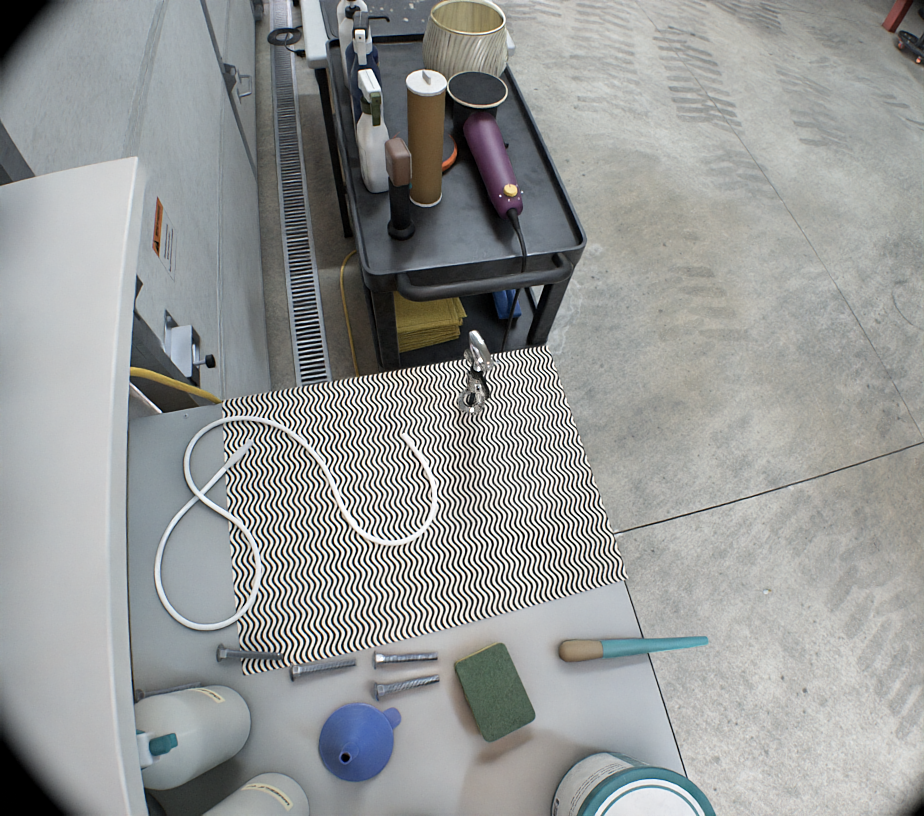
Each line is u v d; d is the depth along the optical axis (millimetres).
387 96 1140
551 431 756
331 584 633
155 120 922
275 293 1839
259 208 2004
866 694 1448
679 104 2628
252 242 1761
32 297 285
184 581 613
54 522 233
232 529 647
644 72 2728
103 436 255
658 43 2897
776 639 1502
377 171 954
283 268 1890
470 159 1074
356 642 608
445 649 616
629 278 2050
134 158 342
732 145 2527
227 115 1612
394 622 622
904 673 1484
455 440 733
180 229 1007
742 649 1480
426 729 575
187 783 518
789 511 1691
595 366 1853
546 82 2571
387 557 655
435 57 1059
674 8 3145
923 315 2180
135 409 798
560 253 958
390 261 934
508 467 725
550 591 658
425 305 1240
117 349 279
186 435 694
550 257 970
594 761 544
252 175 1951
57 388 263
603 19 2949
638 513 1633
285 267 1893
